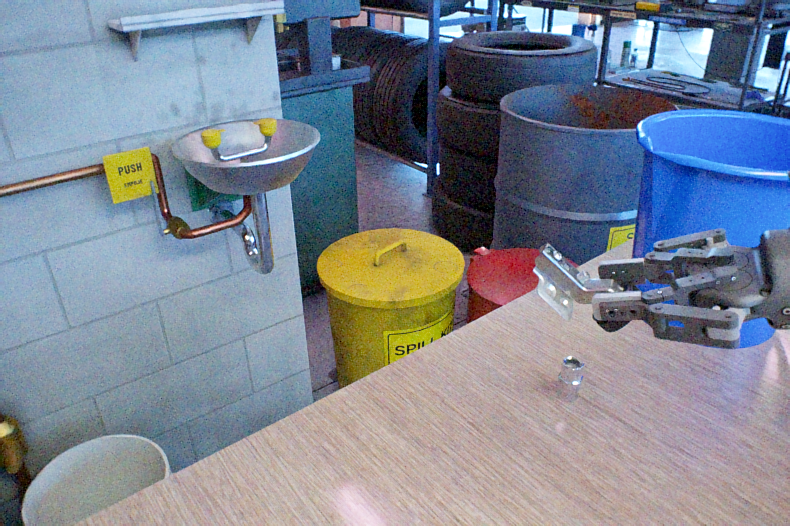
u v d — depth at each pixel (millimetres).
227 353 1666
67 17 1132
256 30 1319
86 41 1168
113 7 1173
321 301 2580
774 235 428
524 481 633
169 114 1322
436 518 596
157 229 1408
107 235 1342
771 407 717
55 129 1196
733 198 711
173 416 1637
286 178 1174
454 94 2769
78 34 1155
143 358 1515
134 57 1227
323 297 2607
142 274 1428
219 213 1459
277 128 1331
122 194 1193
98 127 1244
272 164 1115
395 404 741
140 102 1275
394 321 1706
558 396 744
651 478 631
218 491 629
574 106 2281
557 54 2460
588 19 9274
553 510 600
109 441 1398
